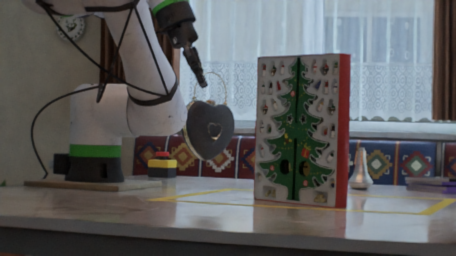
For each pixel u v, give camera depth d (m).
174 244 1.684
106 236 1.725
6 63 5.381
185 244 1.677
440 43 4.575
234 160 4.783
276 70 2.321
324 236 1.594
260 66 2.363
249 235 1.630
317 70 2.220
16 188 2.466
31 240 1.774
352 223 1.824
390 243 1.555
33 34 5.331
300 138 2.257
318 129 2.213
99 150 2.595
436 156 4.651
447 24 4.535
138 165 4.939
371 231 1.688
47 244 1.763
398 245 1.551
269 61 2.341
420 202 2.393
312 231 1.667
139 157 4.943
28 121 5.332
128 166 5.142
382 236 1.612
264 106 2.363
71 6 2.309
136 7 2.316
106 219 1.766
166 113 2.530
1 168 5.381
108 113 2.576
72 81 5.252
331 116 2.183
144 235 1.691
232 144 4.802
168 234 1.677
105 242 1.726
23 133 5.340
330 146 2.183
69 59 5.260
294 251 1.616
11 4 5.378
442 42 4.580
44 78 5.305
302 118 2.263
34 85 5.324
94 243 1.732
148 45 2.363
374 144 4.599
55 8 2.327
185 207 2.078
